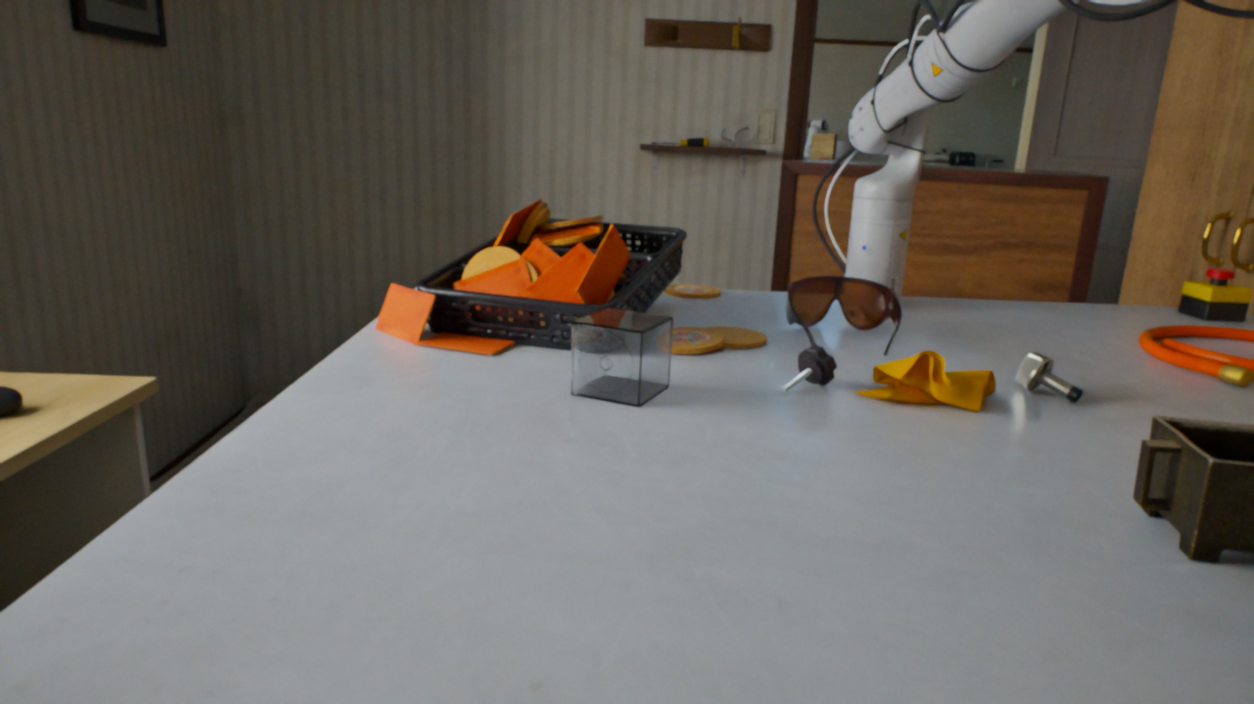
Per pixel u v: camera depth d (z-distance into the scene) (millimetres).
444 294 1013
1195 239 1784
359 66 2927
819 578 504
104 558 492
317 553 508
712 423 767
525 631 438
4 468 1065
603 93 2968
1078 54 2786
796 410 814
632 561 515
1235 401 908
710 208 3084
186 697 378
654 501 600
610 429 741
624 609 462
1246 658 442
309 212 3057
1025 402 872
